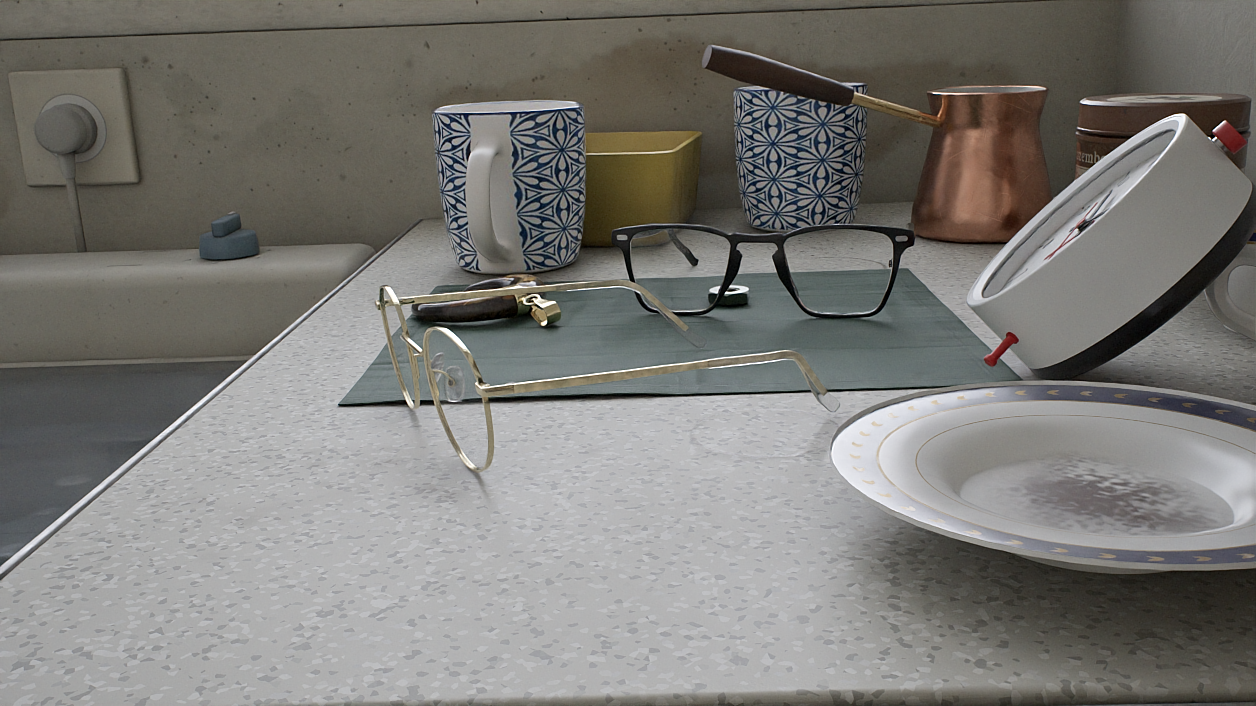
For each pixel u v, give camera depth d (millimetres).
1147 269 408
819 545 328
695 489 370
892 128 912
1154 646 270
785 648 275
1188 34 778
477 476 388
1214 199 412
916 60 900
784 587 304
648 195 761
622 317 583
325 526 353
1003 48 896
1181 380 459
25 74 905
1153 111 598
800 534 335
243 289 822
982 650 271
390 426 441
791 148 780
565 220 700
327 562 329
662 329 556
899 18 892
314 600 307
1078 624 281
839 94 729
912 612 289
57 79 905
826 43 897
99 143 916
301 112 917
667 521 347
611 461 397
